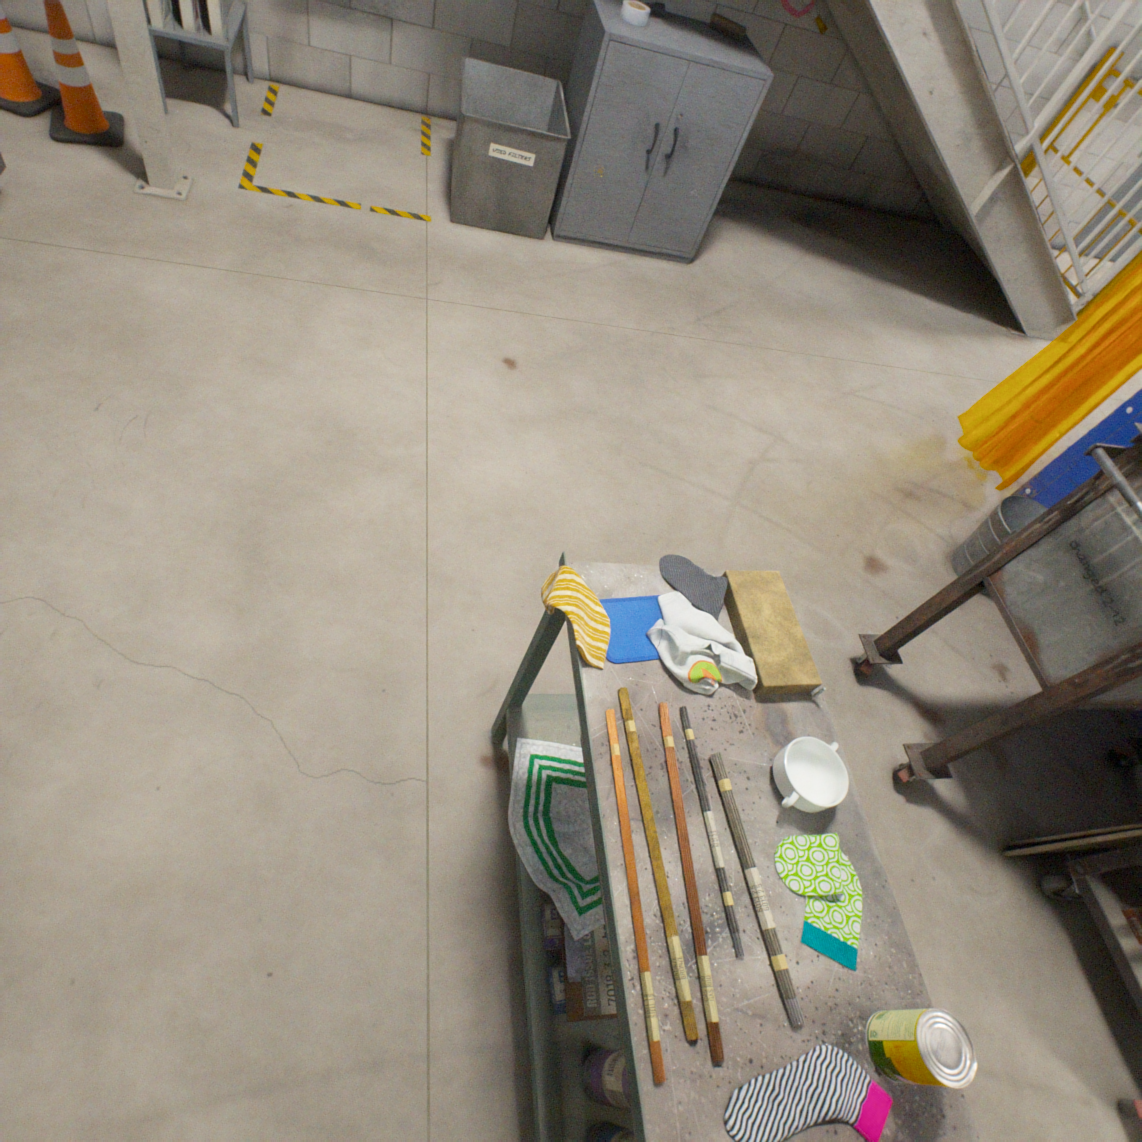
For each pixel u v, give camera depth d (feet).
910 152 13.584
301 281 8.806
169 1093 4.159
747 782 3.414
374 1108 4.353
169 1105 4.129
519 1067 4.659
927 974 5.698
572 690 6.395
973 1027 5.545
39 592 5.698
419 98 12.069
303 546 6.570
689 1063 2.666
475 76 10.493
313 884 4.977
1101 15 12.158
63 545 5.983
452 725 5.917
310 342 8.201
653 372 9.535
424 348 8.645
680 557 4.158
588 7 9.424
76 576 5.853
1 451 6.359
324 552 6.589
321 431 7.448
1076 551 5.134
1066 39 12.419
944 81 9.322
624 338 9.831
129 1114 4.064
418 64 11.641
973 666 7.825
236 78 11.381
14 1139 3.892
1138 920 5.598
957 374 11.601
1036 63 9.140
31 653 5.407
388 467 7.389
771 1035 2.793
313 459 7.201
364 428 7.626
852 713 7.032
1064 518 5.218
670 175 10.194
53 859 4.681
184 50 10.934
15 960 4.333
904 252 13.952
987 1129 5.147
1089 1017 5.827
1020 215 11.155
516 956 5.033
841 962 3.017
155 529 6.289
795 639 3.856
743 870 3.154
